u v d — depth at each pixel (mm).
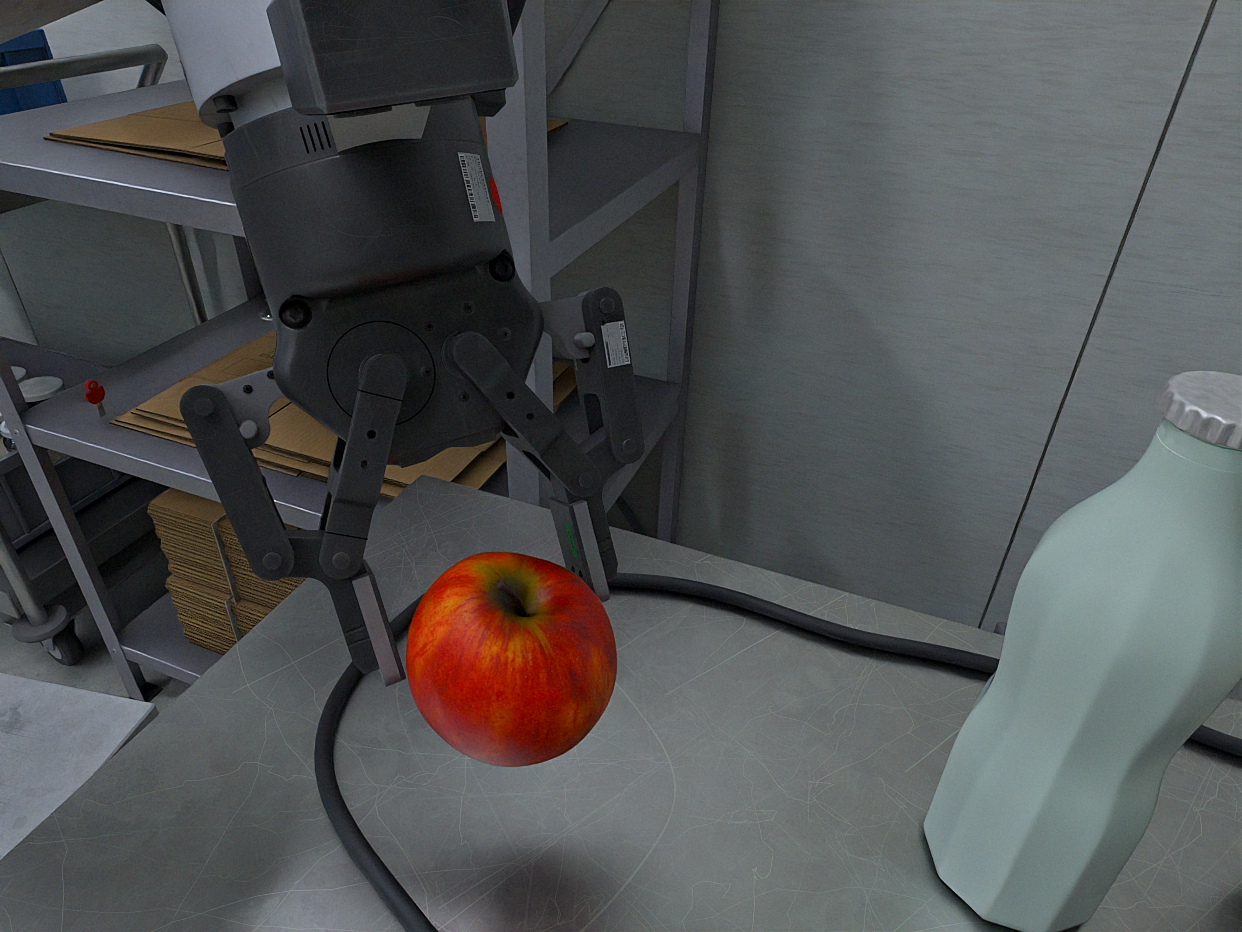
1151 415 1050
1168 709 222
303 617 406
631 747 348
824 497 1295
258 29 210
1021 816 261
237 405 244
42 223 1667
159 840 311
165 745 344
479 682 244
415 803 325
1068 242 986
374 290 246
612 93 1100
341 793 328
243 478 240
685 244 1156
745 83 1032
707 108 1038
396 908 286
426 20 166
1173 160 907
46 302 1793
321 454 1043
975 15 908
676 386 1268
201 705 361
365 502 251
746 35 1004
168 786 329
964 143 974
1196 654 212
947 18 919
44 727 570
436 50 168
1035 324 1046
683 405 1273
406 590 423
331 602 415
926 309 1088
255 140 221
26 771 542
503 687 243
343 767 338
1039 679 242
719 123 1068
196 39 218
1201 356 994
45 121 1032
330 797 318
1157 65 871
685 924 290
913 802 331
